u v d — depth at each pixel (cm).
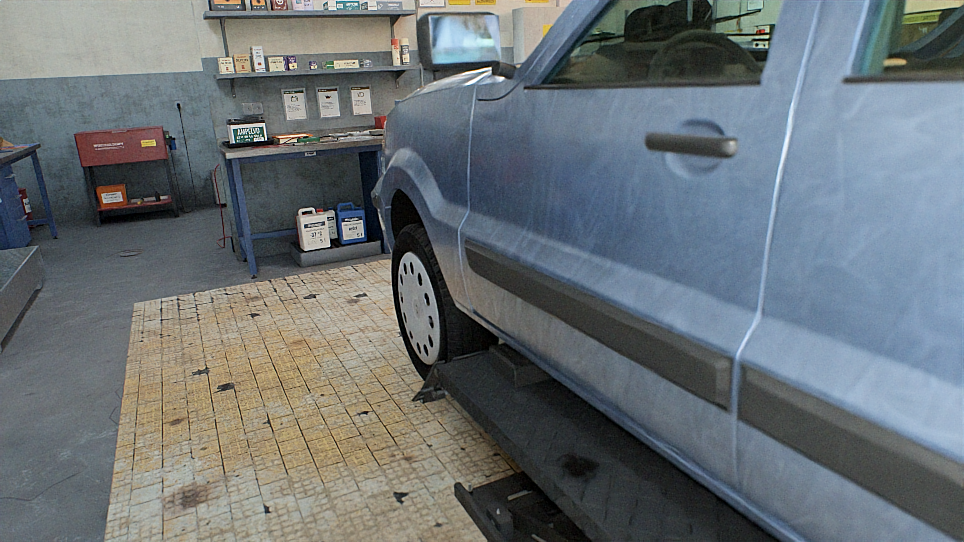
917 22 389.9
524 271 138.3
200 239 575.1
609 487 127.6
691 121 96.6
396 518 192.4
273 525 192.3
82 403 276.5
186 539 188.4
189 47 707.0
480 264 158.2
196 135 731.6
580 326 120.7
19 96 651.7
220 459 228.6
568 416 154.9
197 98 722.7
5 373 311.8
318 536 186.5
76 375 305.0
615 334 110.7
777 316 84.9
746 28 734.1
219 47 455.1
